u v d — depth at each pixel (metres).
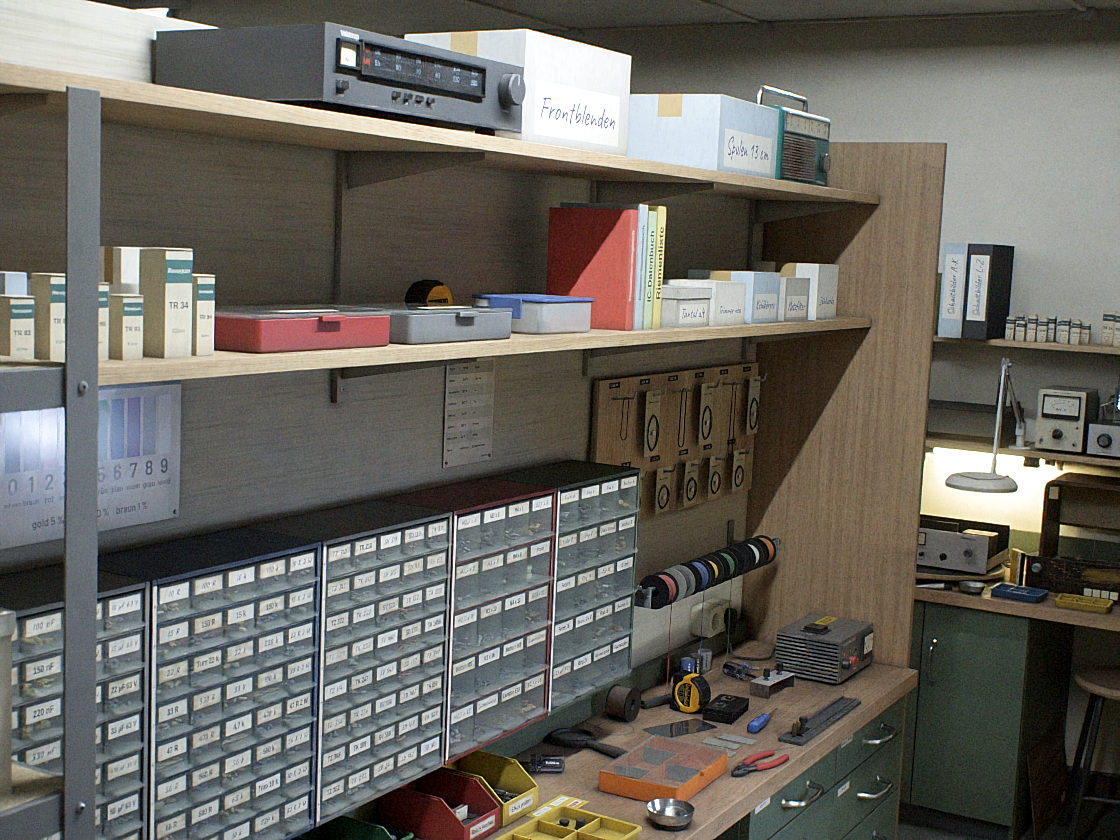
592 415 2.929
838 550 3.559
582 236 2.532
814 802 3.021
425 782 2.488
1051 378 5.278
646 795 2.574
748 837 2.729
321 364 1.780
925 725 4.860
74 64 1.773
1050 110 5.206
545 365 2.774
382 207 2.308
